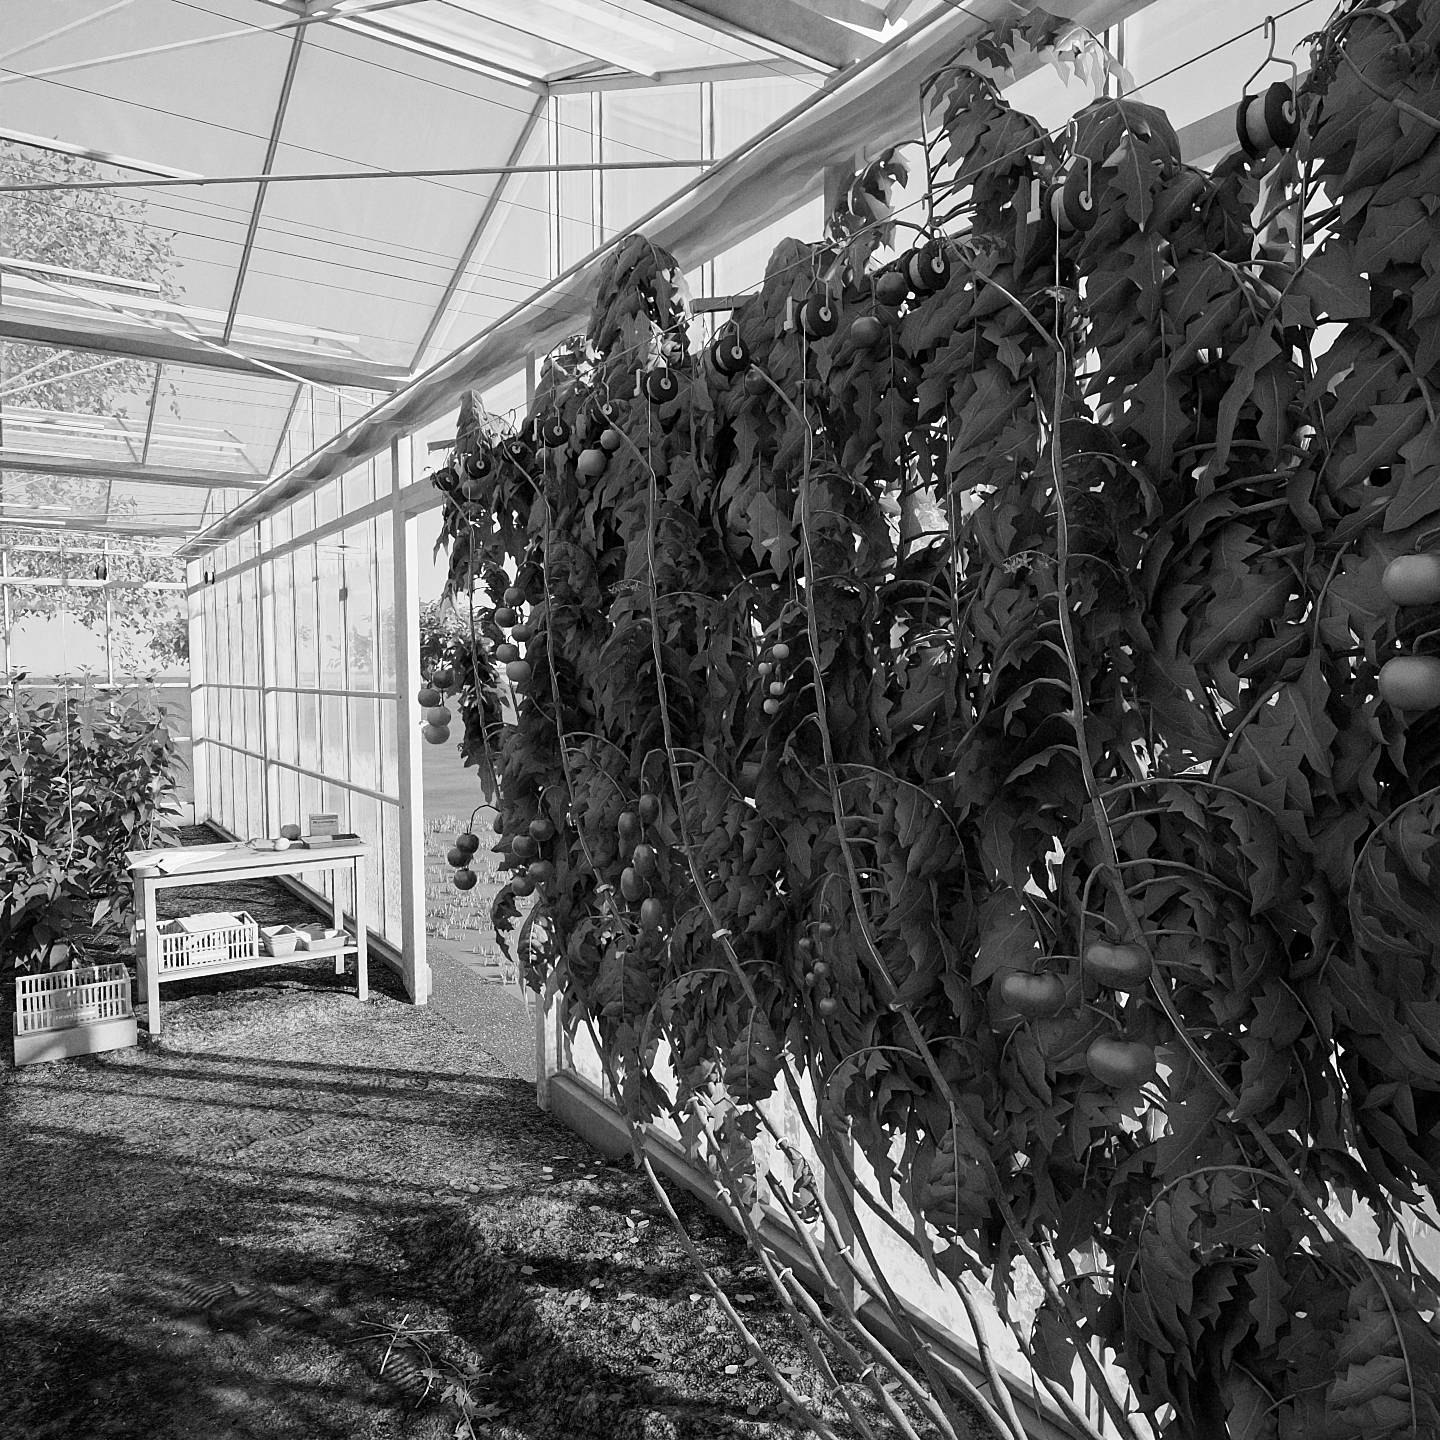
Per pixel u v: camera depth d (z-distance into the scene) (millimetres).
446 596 3553
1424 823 974
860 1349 2302
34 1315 2587
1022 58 1920
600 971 2725
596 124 3361
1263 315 1286
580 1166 3237
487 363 3606
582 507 2765
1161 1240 1224
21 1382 2338
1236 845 1225
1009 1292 1763
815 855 2027
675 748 2188
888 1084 1853
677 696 2362
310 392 6521
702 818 2083
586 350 2800
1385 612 1079
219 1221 3030
